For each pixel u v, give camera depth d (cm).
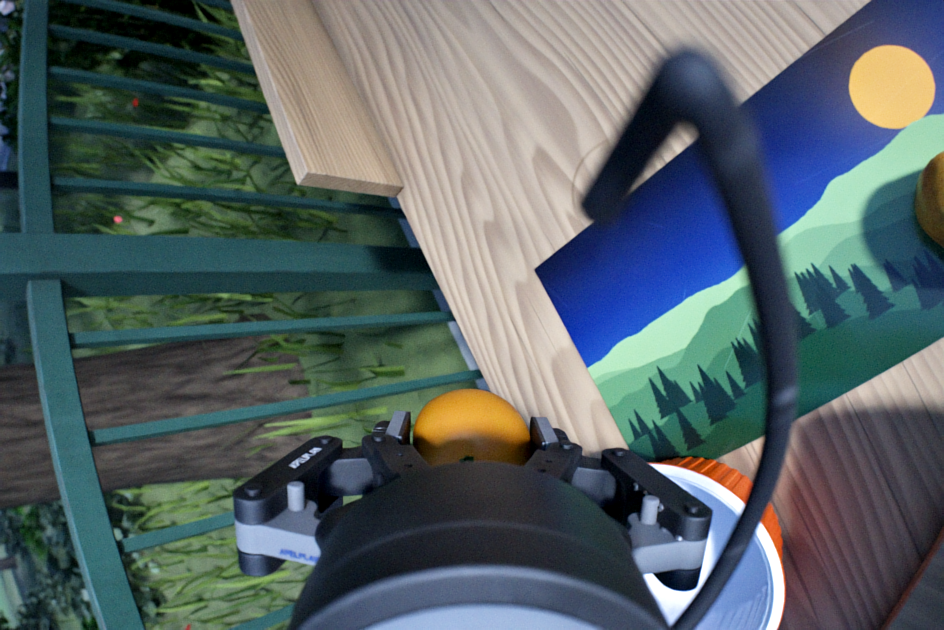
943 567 26.5
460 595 7.6
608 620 7.6
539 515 9.4
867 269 30.9
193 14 233.1
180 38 237.9
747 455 36.7
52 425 49.3
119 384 181.4
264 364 217.9
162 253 67.3
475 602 7.6
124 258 63.1
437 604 7.6
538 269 47.3
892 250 29.7
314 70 58.0
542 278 47.1
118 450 176.0
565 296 45.8
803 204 33.3
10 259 52.5
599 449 44.5
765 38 33.7
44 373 51.2
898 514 29.8
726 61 35.7
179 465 196.3
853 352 31.7
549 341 47.1
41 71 68.1
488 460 21.9
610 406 43.6
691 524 14.5
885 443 30.5
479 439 22.0
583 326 44.8
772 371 6.0
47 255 56.0
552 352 47.0
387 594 7.6
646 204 40.7
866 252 30.8
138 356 196.3
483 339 51.7
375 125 59.9
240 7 56.5
